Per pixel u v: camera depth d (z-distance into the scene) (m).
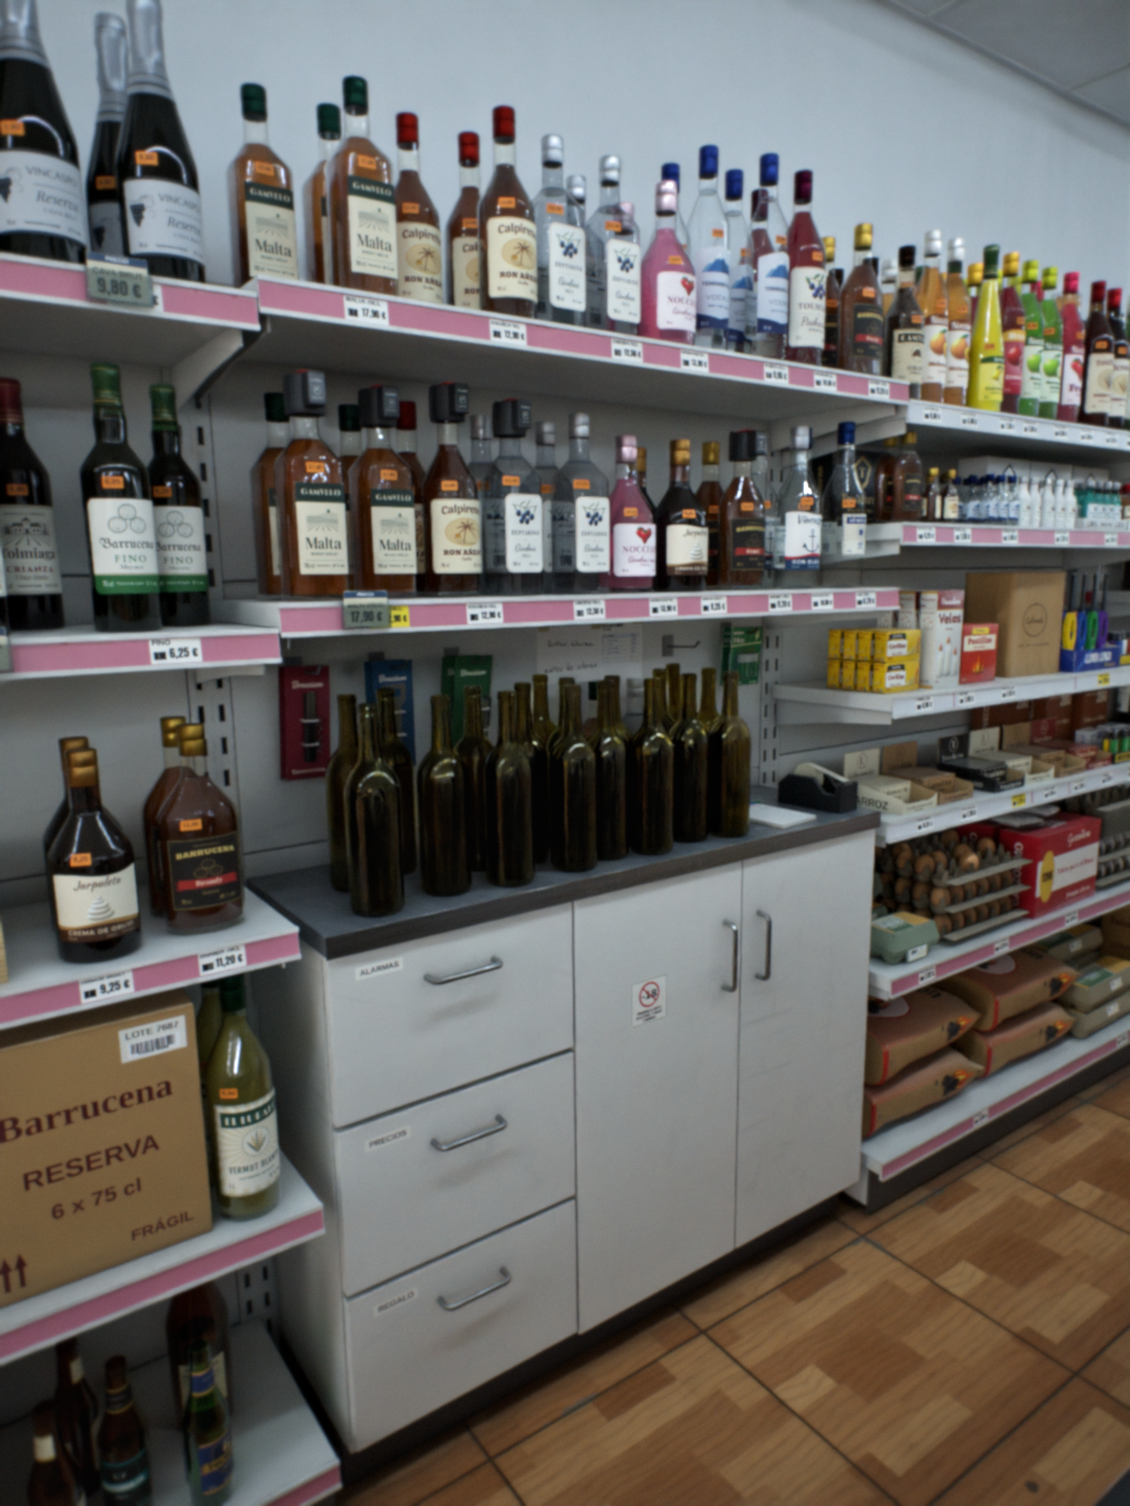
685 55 1.902
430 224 1.362
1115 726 2.659
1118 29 2.304
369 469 1.302
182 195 1.092
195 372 1.291
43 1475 1.202
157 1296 1.200
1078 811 2.545
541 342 1.352
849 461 2.090
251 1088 1.336
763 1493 1.487
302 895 1.459
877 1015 2.199
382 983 1.354
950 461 2.429
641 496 1.579
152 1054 1.187
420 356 1.416
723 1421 1.614
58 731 1.365
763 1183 1.898
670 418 1.906
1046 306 2.134
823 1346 1.768
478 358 1.433
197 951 1.195
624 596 1.496
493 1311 1.552
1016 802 2.226
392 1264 1.429
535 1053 1.527
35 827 1.366
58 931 1.155
